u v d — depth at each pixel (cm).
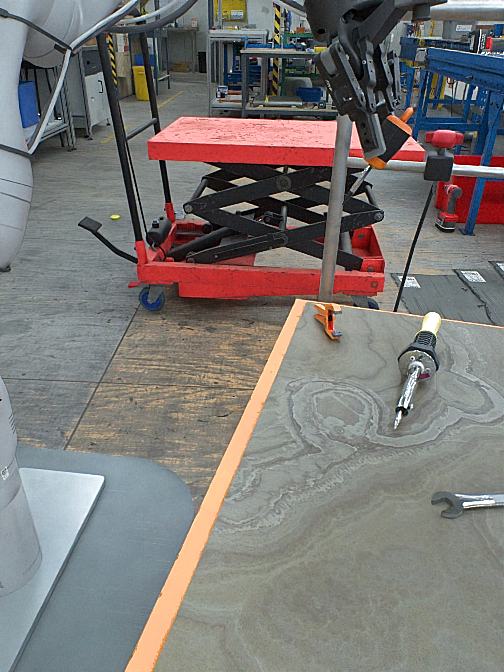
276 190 175.9
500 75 255.6
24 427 142.3
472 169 88.9
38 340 181.3
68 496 82.1
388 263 246.4
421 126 398.4
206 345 180.3
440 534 50.2
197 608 43.4
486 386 71.1
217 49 952.6
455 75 321.0
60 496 82.1
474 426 63.9
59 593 69.3
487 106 388.8
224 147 163.9
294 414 65.2
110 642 64.0
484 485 55.7
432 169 89.4
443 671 39.6
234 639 41.3
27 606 66.7
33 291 214.1
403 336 82.3
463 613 43.5
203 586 45.1
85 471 88.1
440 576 46.3
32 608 66.5
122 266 237.9
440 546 49.0
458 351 78.8
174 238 225.0
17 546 66.1
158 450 135.4
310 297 213.9
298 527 50.5
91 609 67.5
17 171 53.6
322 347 79.1
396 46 960.3
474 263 248.1
